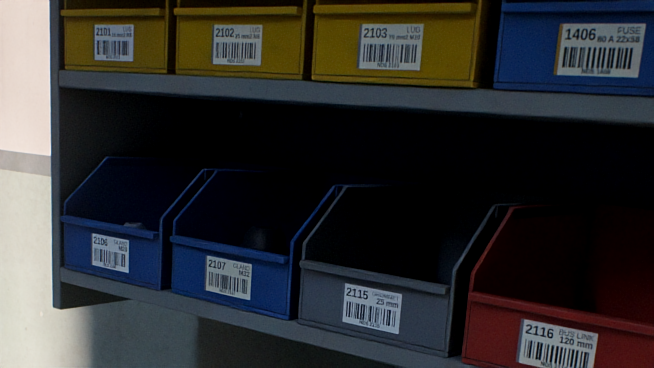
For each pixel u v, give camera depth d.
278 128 0.874
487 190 0.740
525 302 0.533
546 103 0.512
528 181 0.732
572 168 0.708
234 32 0.639
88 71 0.737
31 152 1.119
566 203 0.649
